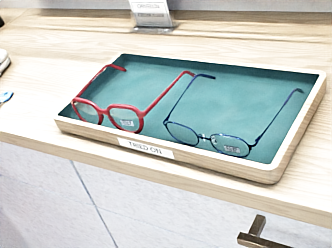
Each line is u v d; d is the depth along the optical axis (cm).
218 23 82.4
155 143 55.9
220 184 51.5
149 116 64.3
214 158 51.2
